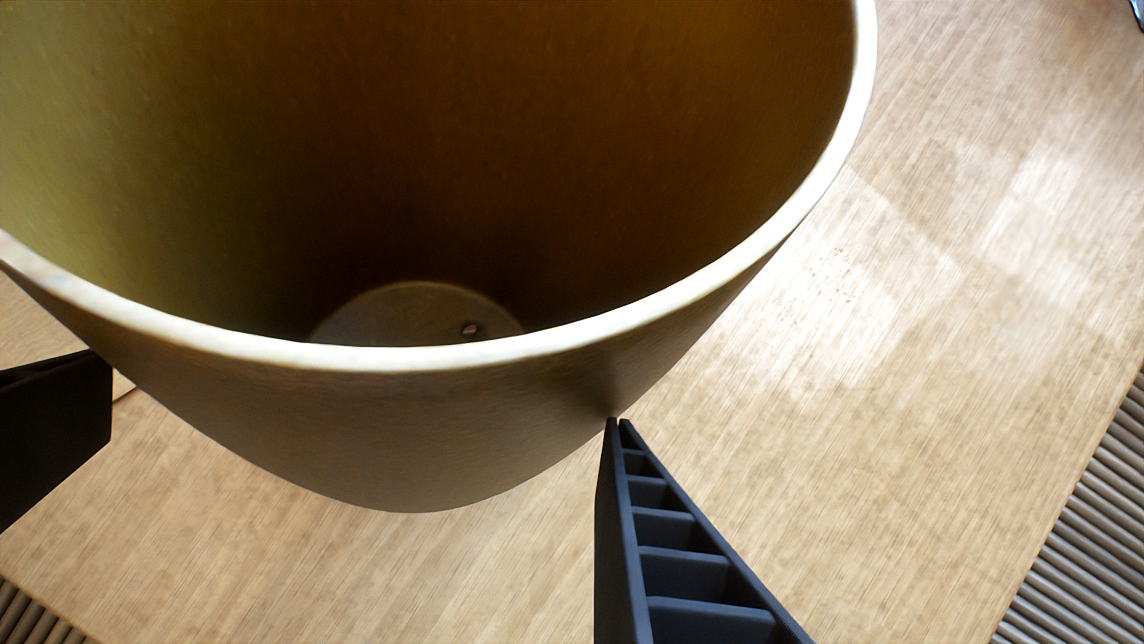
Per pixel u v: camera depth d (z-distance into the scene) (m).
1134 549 0.760
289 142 0.243
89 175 0.185
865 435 0.453
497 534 0.439
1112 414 0.460
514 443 0.145
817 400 0.454
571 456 0.445
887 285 0.464
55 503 0.432
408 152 0.261
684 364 0.454
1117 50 0.487
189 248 0.223
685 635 0.093
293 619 0.429
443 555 0.436
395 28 0.234
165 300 0.209
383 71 0.242
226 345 0.104
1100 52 0.486
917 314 0.462
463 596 0.434
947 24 0.485
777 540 0.444
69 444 0.150
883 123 0.475
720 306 0.132
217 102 0.220
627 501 0.120
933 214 0.470
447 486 0.167
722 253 0.184
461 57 0.241
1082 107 0.481
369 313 0.283
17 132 0.161
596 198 0.247
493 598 0.434
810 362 0.456
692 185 0.210
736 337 0.457
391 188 0.267
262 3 0.215
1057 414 0.458
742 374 0.454
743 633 0.093
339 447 0.135
